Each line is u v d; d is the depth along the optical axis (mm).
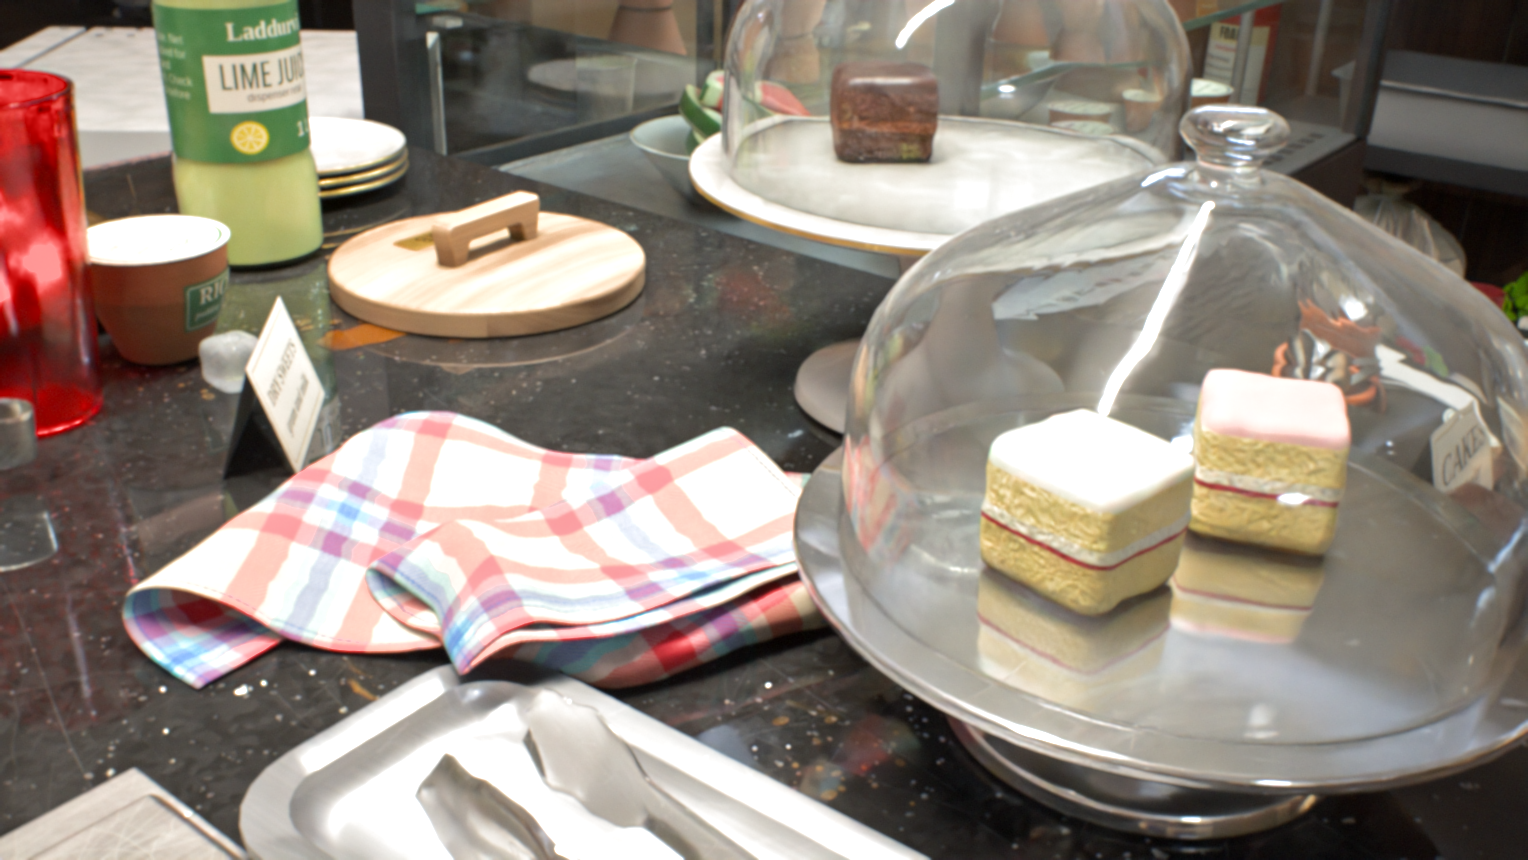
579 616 477
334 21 3308
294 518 540
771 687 490
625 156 1343
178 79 795
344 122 1053
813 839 403
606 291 788
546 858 371
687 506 559
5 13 2737
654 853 410
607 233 872
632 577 510
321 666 493
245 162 814
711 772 427
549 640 458
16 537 564
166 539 566
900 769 453
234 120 802
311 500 552
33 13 2777
